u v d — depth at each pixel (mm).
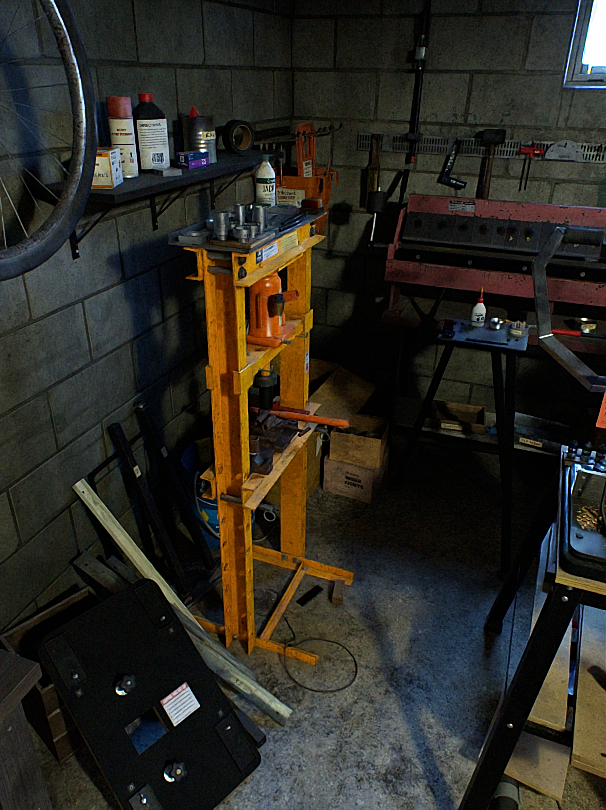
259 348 1744
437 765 1753
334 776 1722
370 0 2655
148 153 1791
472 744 1810
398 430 3359
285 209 1798
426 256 2580
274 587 2347
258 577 2392
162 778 1604
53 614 1857
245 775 1697
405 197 2954
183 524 2665
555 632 1344
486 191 2748
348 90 2840
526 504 2827
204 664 1793
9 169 1506
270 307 1716
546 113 2602
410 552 2530
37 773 1186
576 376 1333
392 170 2927
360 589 2344
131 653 1719
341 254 3191
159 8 1922
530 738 1782
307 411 2106
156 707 1680
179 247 2270
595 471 1404
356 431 2860
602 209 2428
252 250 1429
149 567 2035
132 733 1824
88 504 1953
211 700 1753
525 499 2860
